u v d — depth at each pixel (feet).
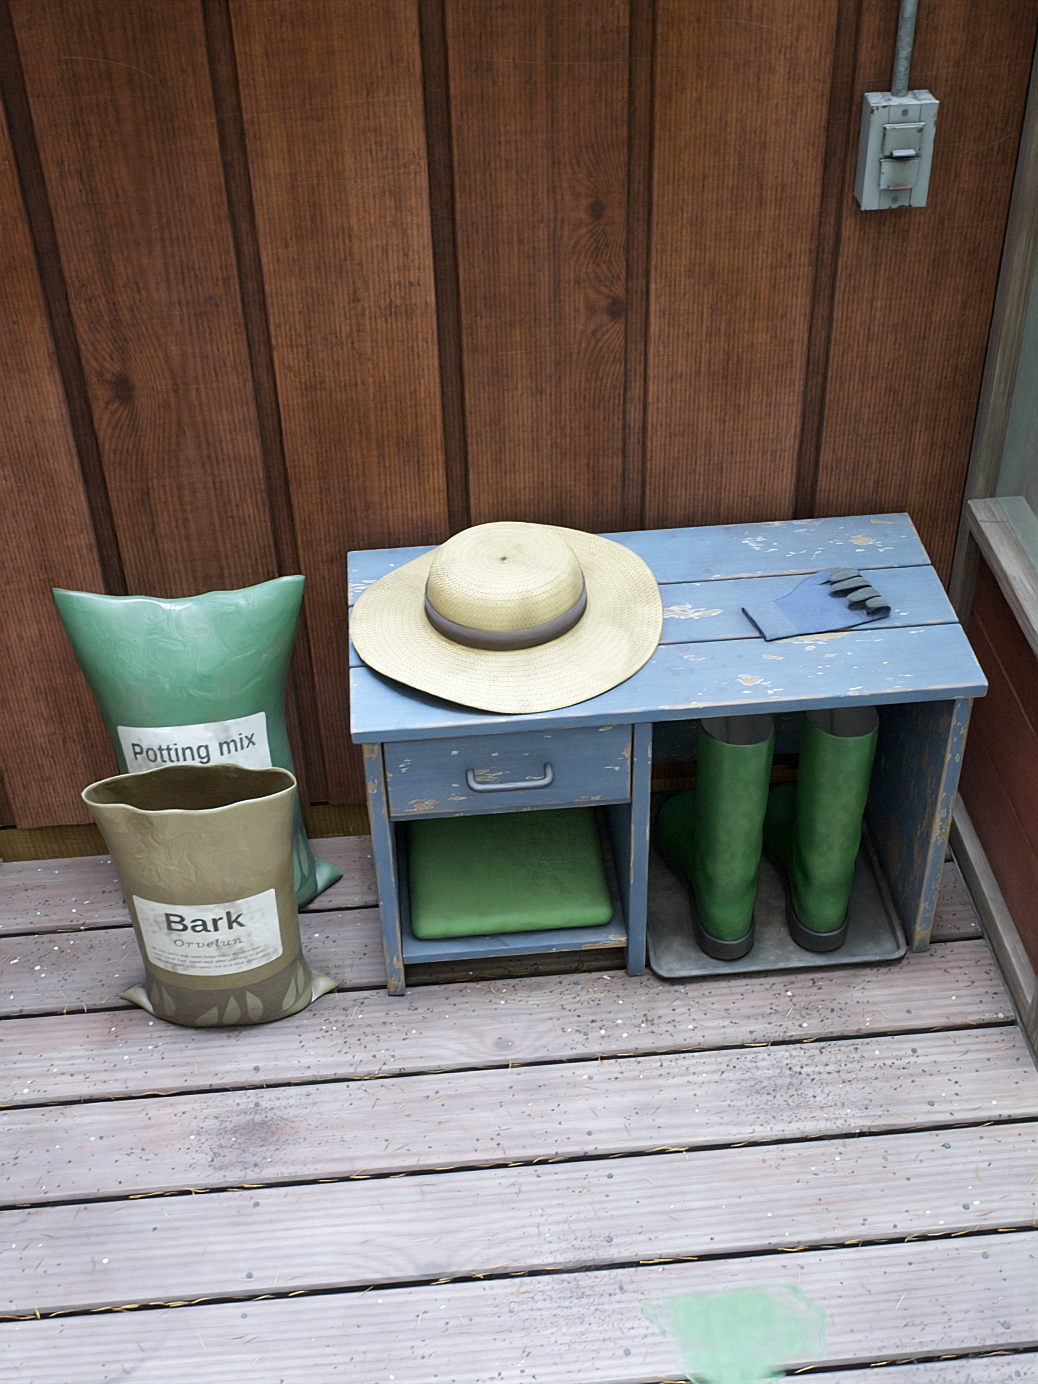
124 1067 7.125
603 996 7.344
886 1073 6.991
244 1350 6.136
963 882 7.829
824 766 6.807
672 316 6.772
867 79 6.238
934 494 7.401
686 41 6.100
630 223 6.551
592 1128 6.826
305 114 6.153
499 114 6.210
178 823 6.608
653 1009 7.281
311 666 7.725
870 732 6.956
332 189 6.335
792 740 8.116
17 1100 7.014
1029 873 7.135
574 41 6.068
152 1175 6.715
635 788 6.730
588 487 7.237
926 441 7.229
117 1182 6.694
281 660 7.114
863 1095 6.911
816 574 7.035
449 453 7.119
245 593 6.996
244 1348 6.142
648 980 7.405
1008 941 7.316
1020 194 6.474
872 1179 6.609
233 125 6.191
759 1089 6.948
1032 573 6.846
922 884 7.222
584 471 7.186
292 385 6.825
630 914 7.176
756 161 6.400
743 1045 7.154
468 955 7.288
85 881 7.958
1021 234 6.529
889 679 6.529
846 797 6.893
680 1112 6.872
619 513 7.331
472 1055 7.122
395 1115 6.901
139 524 7.170
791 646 6.701
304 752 8.065
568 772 6.644
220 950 6.926
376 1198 6.609
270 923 6.945
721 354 6.895
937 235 6.645
